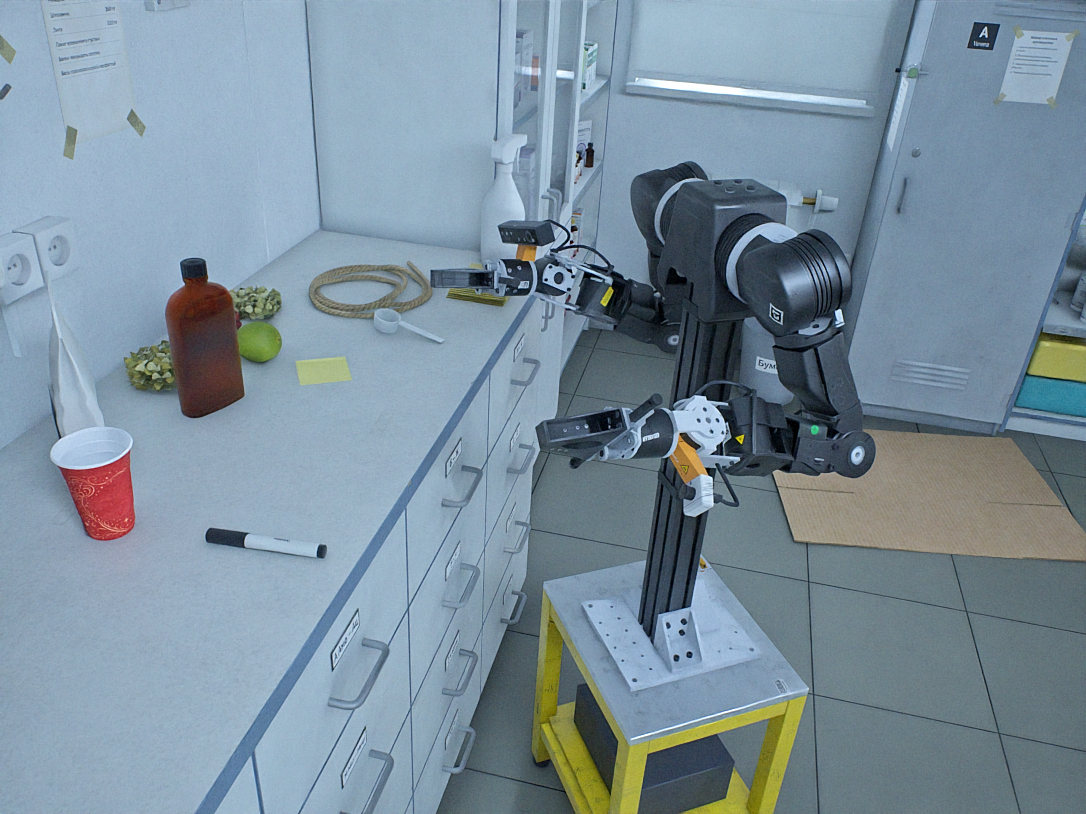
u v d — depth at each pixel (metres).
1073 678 2.119
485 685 1.998
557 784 1.786
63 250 1.150
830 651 2.151
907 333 2.977
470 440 1.443
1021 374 3.016
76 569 0.941
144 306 1.372
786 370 1.068
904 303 2.931
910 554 2.497
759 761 1.530
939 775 1.857
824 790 1.809
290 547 0.973
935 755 1.901
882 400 3.110
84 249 1.223
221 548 0.984
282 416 1.232
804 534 2.536
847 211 3.246
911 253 2.850
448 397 1.304
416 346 1.443
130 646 0.852
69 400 1.000
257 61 1.569
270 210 1.697
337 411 1.252
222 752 0.756
